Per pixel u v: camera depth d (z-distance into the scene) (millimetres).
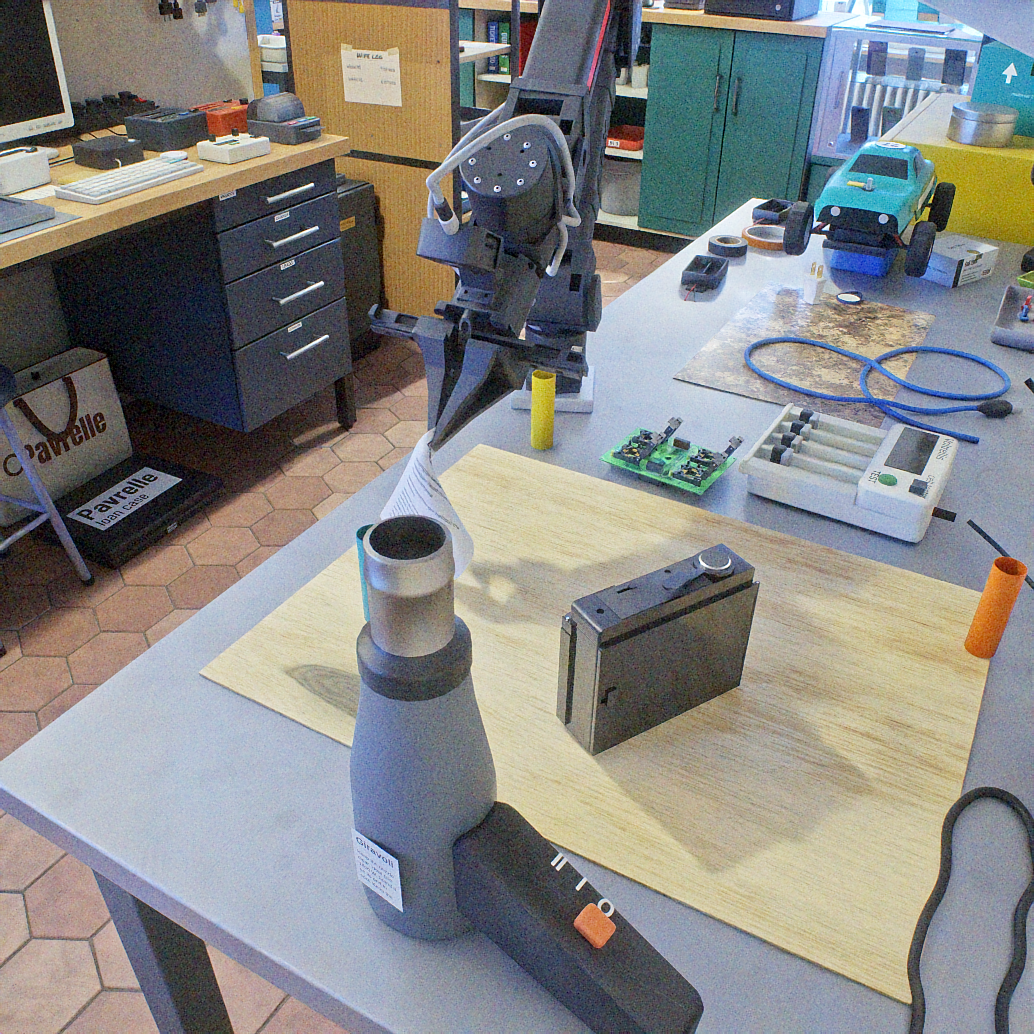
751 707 603
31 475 1931
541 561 730
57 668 1890
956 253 1256
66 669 1888
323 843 515
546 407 853
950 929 475
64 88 2165
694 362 1039
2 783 544
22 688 1840
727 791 546
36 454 2294
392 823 420
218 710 597
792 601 693
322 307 2459
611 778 553
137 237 2197
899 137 1491
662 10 3564
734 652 595
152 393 2458
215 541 2264
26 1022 1289
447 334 680
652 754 569
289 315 2349
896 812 534
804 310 1175
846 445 838
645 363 1038
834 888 492
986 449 892
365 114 2838
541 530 764
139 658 635
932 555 747
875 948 463
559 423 920
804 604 690
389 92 2759
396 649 381
